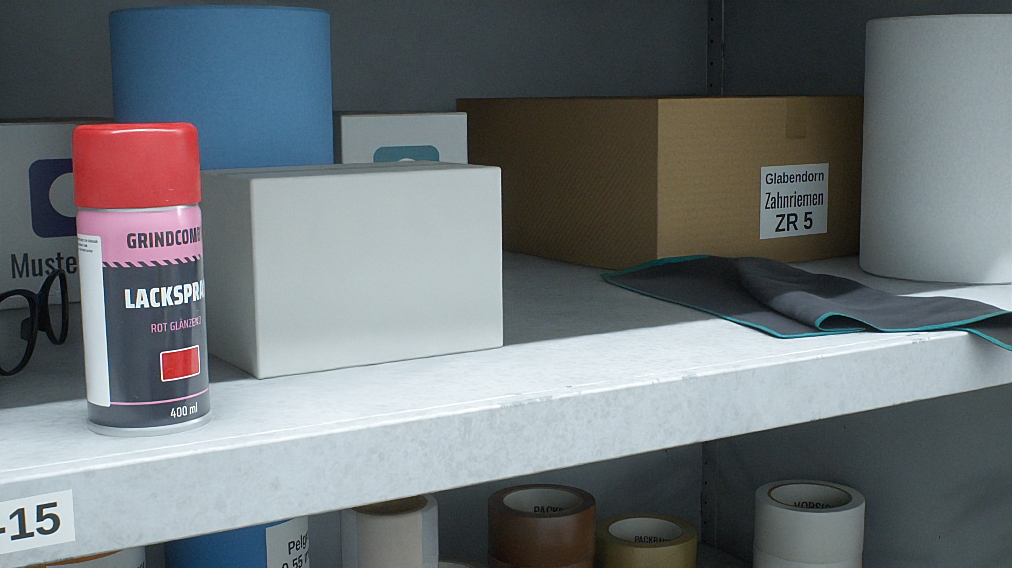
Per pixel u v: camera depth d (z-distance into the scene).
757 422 0.695
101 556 0.968
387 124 1.022
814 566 1.210
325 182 0.671
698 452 1.543
